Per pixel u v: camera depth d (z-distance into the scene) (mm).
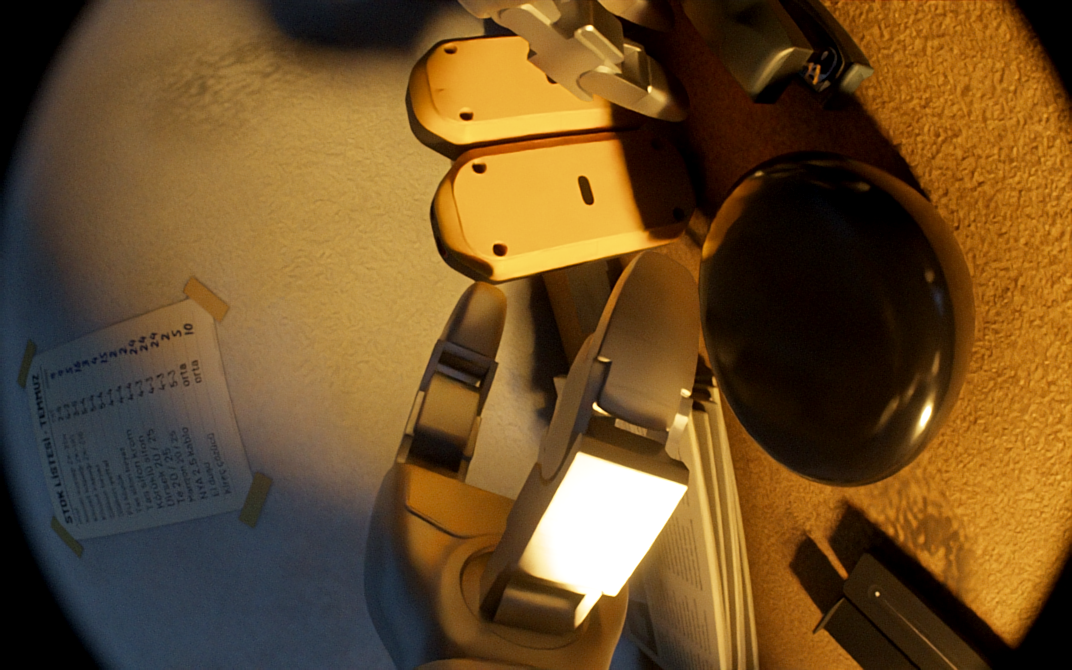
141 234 412
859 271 124
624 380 112
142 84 418
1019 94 94
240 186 456
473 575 127
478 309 212
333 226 484
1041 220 101
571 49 165
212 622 380
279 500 431
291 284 464
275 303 456
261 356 446
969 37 103
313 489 444
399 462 175
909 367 115
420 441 184
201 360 422
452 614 110
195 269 431
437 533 138
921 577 170
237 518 413
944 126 130
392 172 510
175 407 406
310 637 415
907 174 153
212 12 455
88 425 363
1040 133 91
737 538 305
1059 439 102
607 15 169
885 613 182
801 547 254
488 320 212
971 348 118
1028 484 116
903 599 172
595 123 259
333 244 482
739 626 298
